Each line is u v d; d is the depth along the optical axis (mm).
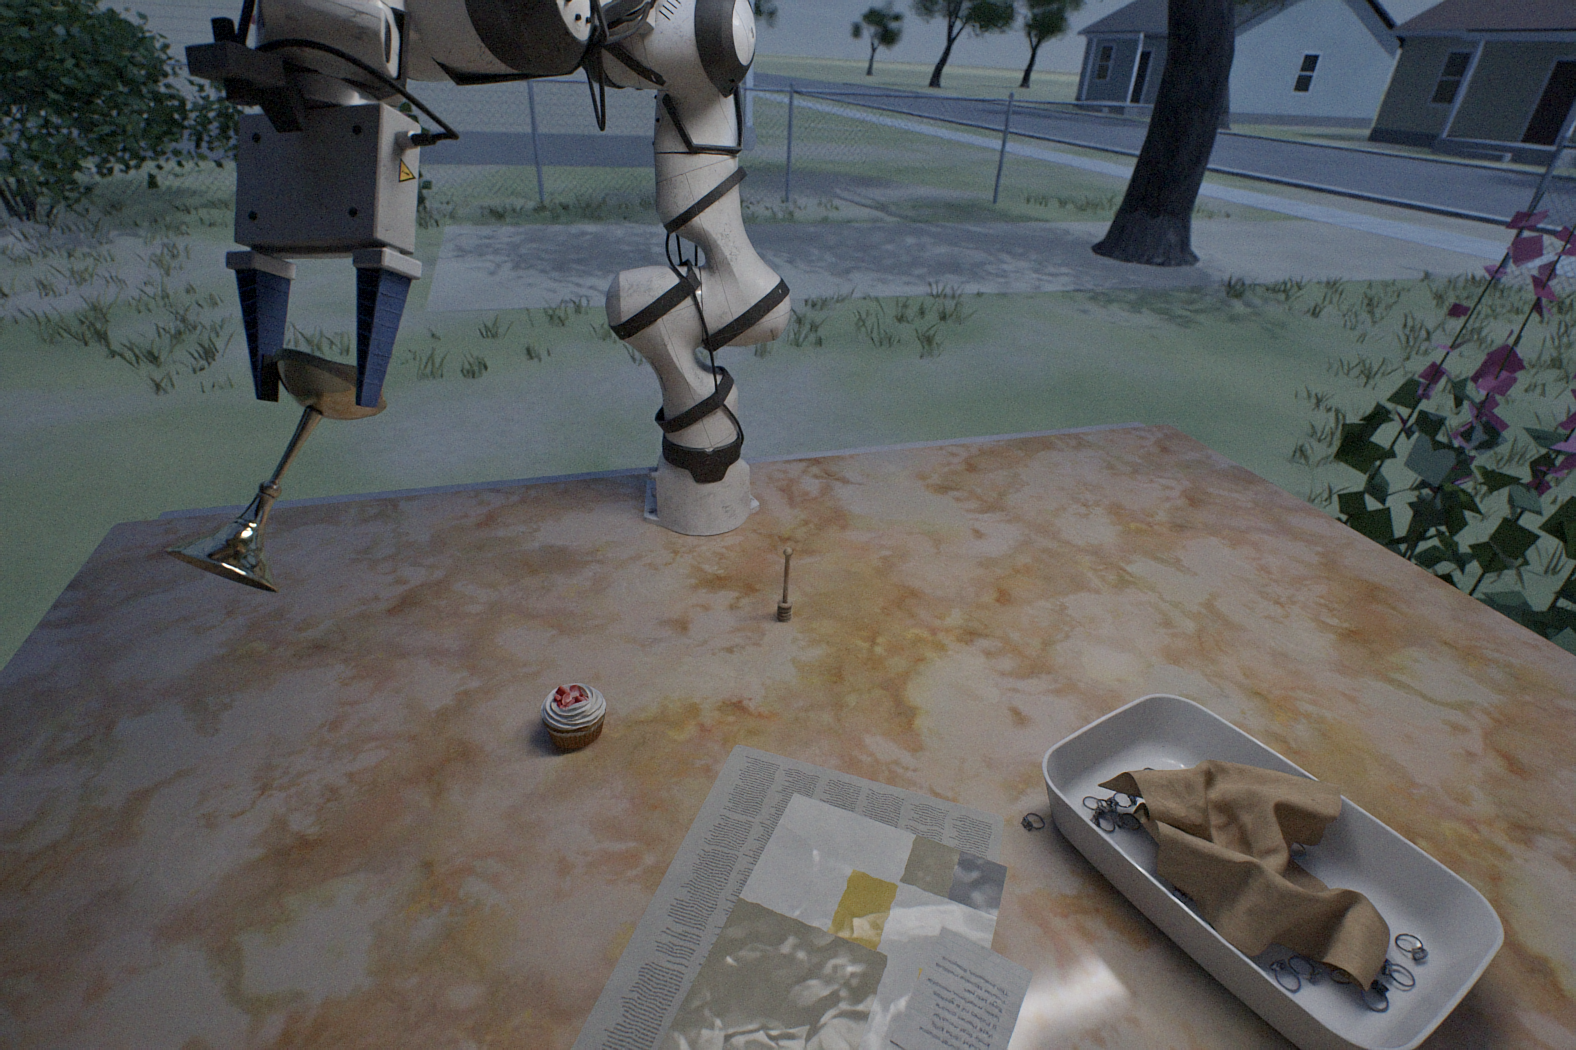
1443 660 1078
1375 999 665
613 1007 636
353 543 1192
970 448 1596
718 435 1199
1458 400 2322
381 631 1020
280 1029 610
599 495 1355
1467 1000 676
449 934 681
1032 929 712
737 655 1014
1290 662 1058
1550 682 1049
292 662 963
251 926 679
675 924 699
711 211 1057
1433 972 681
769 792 828
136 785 797
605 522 1280
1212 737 863
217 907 692
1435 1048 641
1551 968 704
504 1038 613
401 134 531
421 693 928
